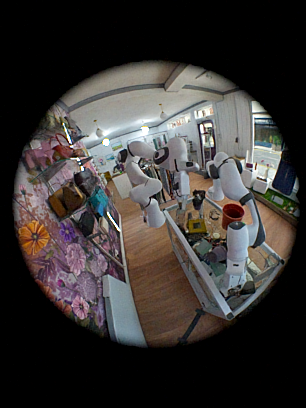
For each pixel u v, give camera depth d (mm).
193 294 911
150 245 1722
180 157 384
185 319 684
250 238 290
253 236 282
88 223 749
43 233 385
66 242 562
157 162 458
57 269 372
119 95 1153
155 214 779
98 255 912
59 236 516
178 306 836
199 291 705
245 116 1441
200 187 2880
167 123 4931
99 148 5605
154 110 2796
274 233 1027
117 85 939
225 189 402
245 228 269
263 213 1425
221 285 669
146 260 1491
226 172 394
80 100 906
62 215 554
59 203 518
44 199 470
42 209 432
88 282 561
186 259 1020
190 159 3999
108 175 6629
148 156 606
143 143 561
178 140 385
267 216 1331
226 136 2338
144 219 2218
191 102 2389
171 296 961
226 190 397
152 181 683
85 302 408
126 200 3428
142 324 708
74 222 746
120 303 640
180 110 3279
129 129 4905
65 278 391
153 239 1818
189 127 3613
